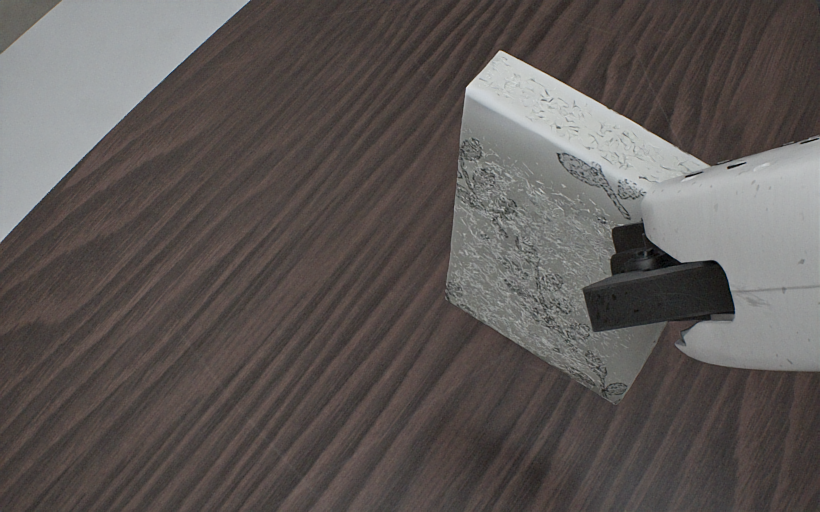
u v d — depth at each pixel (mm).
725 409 540
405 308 588
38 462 533
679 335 570
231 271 607
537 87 334
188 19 749
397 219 626
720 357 227
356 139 666
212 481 526
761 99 679
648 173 317
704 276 227
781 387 546
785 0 745
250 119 681
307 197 639
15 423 548
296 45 723
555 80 336
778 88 686
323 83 699
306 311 589
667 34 720
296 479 526
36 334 584
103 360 573
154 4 763
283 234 622
